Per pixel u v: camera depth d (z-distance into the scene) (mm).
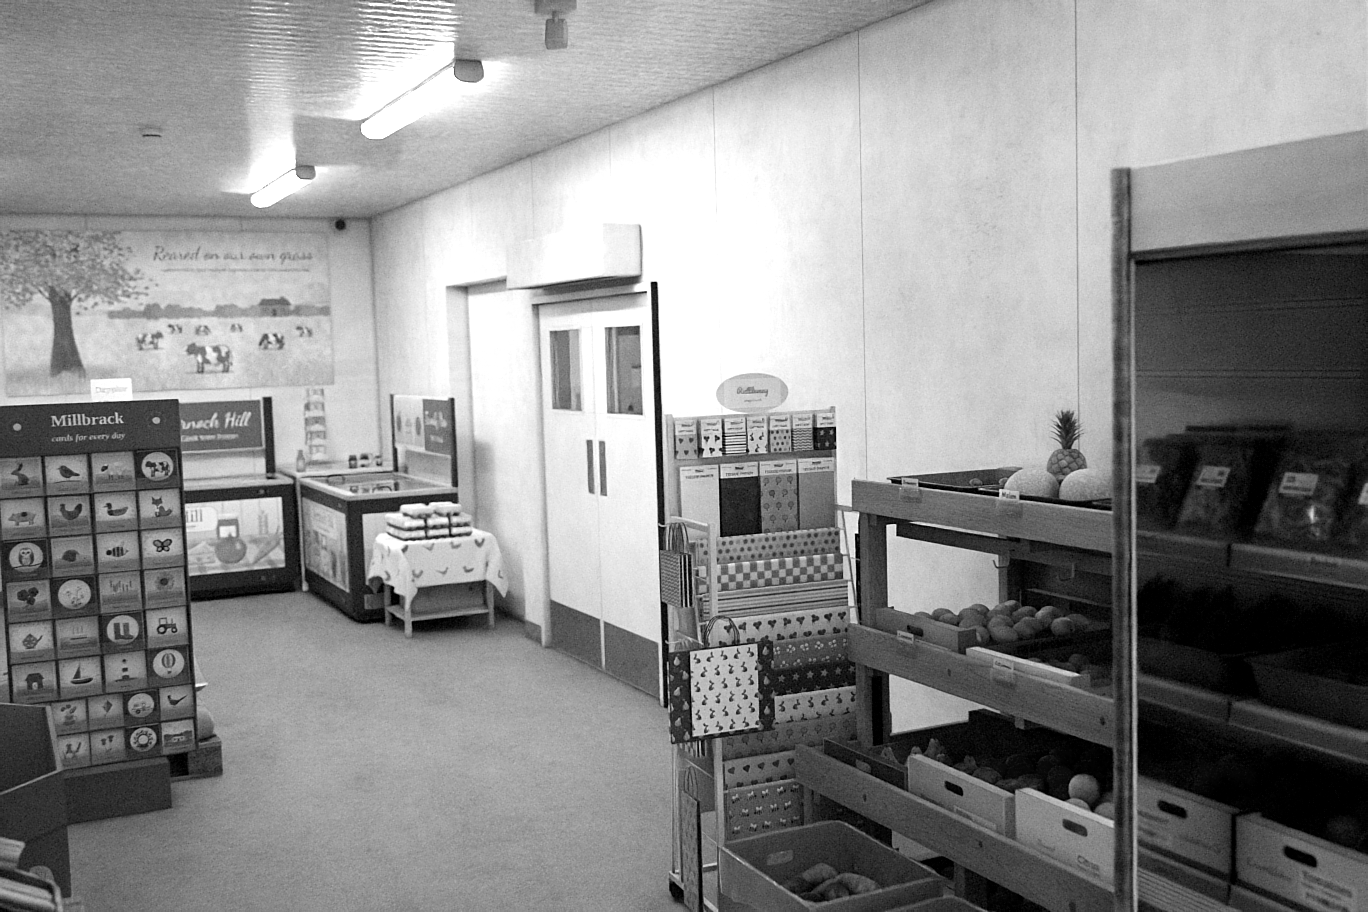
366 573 9367
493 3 4614
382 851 5079
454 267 9700
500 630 9050
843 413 5421
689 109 6413
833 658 4436
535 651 8385
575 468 7963
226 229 11131
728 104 6083
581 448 7864
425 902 4594
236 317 11191
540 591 8480
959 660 3745
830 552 4507
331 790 5812
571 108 6662
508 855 5000
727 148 6116
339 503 9510
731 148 6084
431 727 6747
